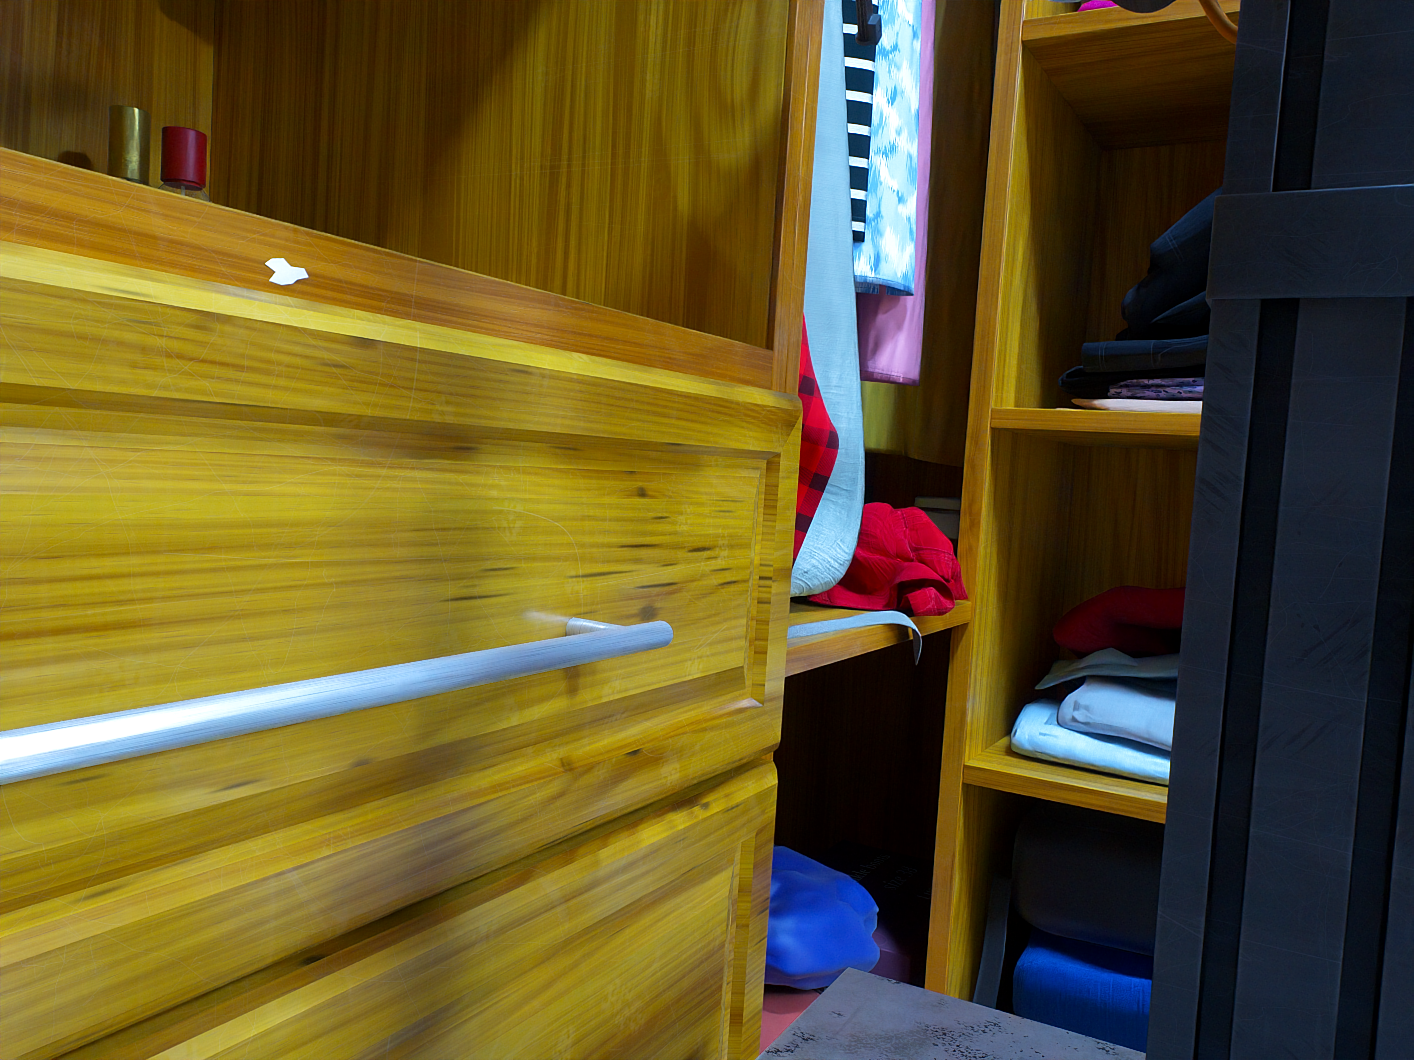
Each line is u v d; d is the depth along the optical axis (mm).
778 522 668
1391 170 262
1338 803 270
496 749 468
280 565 362
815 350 954
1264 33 274
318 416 372
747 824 666
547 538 480
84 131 857
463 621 439
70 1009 314
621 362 529
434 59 822
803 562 925
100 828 317
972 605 1105
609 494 518
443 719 434
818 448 861
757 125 692
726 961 667
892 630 919
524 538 467
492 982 483
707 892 637
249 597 353
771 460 663
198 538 336
